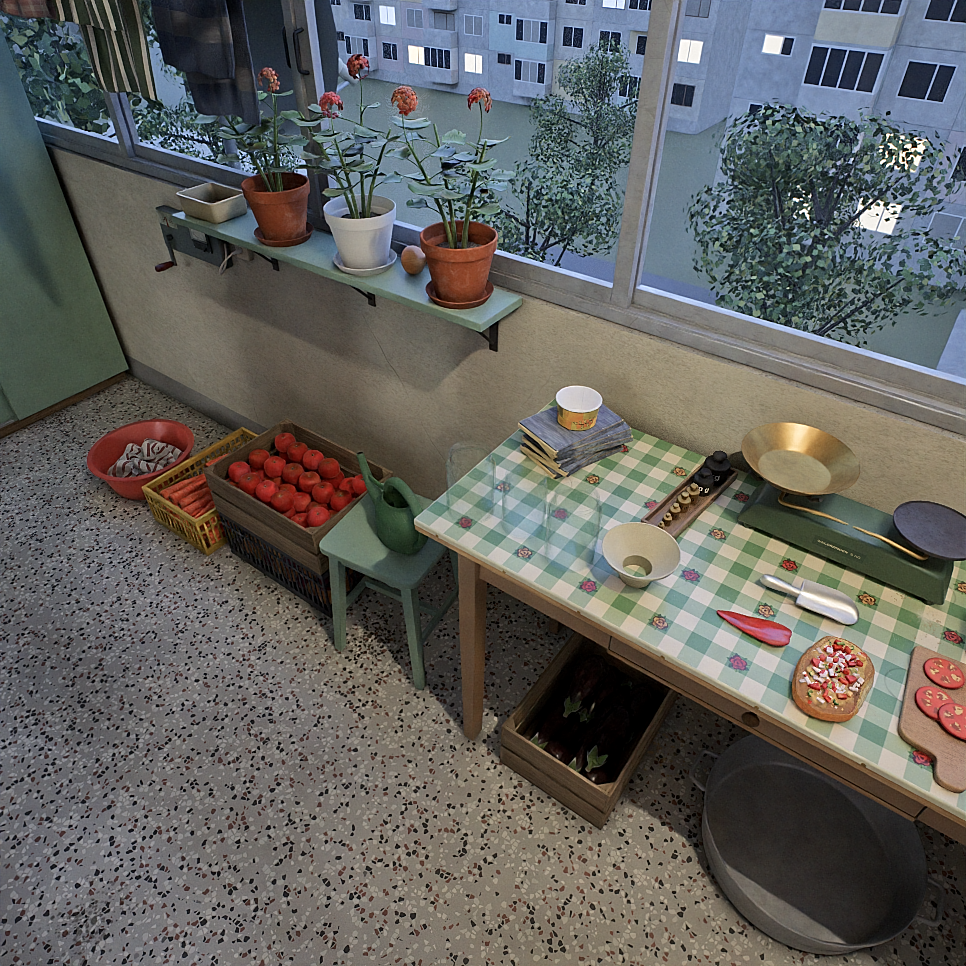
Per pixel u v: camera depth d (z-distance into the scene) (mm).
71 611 2172
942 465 1262
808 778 1777
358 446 2390
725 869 1496
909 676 1094
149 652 2059
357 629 2130
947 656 1138
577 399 1509
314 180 1854
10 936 1497
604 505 1411
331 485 2093
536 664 2040
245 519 2137
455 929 1518
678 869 1615
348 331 2083
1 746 1829
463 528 1357
